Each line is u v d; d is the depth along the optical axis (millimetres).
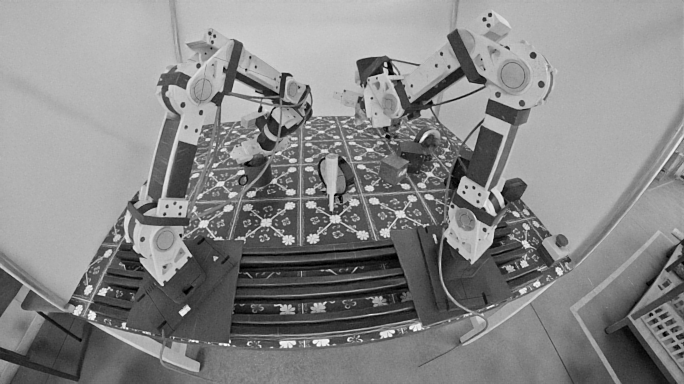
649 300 574
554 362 681
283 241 528
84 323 739
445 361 832
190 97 260
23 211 216
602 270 1064
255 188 685
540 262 452
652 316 471
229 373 770
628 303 780
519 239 523
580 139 411
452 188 697
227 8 777
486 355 817
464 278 385
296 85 481
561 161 487
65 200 333
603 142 339
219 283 378
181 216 300
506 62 198
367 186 708
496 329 921
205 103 288
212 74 286
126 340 410
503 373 720
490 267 410
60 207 316
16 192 202
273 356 869
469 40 227
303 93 519
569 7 331
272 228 559
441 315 338
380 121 462
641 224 1411
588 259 1178
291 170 767
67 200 339
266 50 935
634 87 232
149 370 679
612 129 309
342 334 344
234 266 410
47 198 279
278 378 785
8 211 183
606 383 480
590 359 615
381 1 839
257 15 825
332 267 466
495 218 286
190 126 283
